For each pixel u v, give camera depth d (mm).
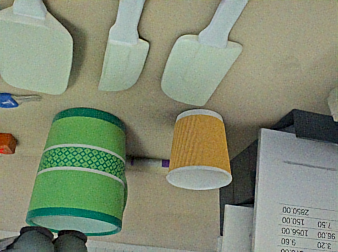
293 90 329
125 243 500
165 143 441
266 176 367
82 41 284
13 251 112
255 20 255
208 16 254
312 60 291
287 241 360
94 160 345
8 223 472
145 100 356
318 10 245
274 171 370
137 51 273
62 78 300
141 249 501
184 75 301
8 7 255
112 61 282
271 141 376
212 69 293
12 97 356
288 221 364
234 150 449
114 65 286
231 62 289
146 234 512
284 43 275
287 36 268
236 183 448
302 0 238
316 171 382
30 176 505
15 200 486
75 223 396
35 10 243
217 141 349
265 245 353
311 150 385
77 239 131
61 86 311
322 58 288
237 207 428
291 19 253
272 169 370
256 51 284
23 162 510
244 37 271
